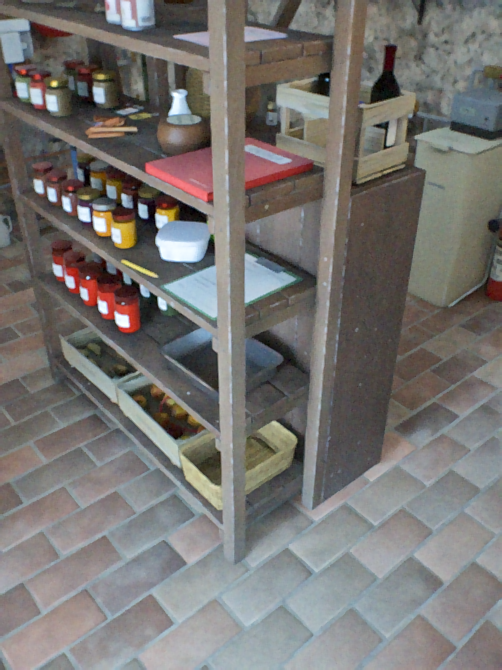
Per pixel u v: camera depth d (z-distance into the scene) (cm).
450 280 324.0
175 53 130.5
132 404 230.0
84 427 254.9
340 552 206.9
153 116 198.3
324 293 174.0
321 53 141.3
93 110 203.3
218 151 130.9
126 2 147.4
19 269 363.7
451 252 315.3
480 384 279.8
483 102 295.5
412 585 196.9
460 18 322.1
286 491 213.4
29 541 209.2
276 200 151.4
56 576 198.5
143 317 225.5
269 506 210.3
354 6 134.7
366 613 189.0
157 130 186.2
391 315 199.2
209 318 161.9
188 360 204.2
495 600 193.0
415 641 182.0
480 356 297.9
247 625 185.8
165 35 144.0
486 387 278.1
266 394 190.7
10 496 224.9
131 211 190.6
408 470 237.0
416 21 341.0
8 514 218.8
